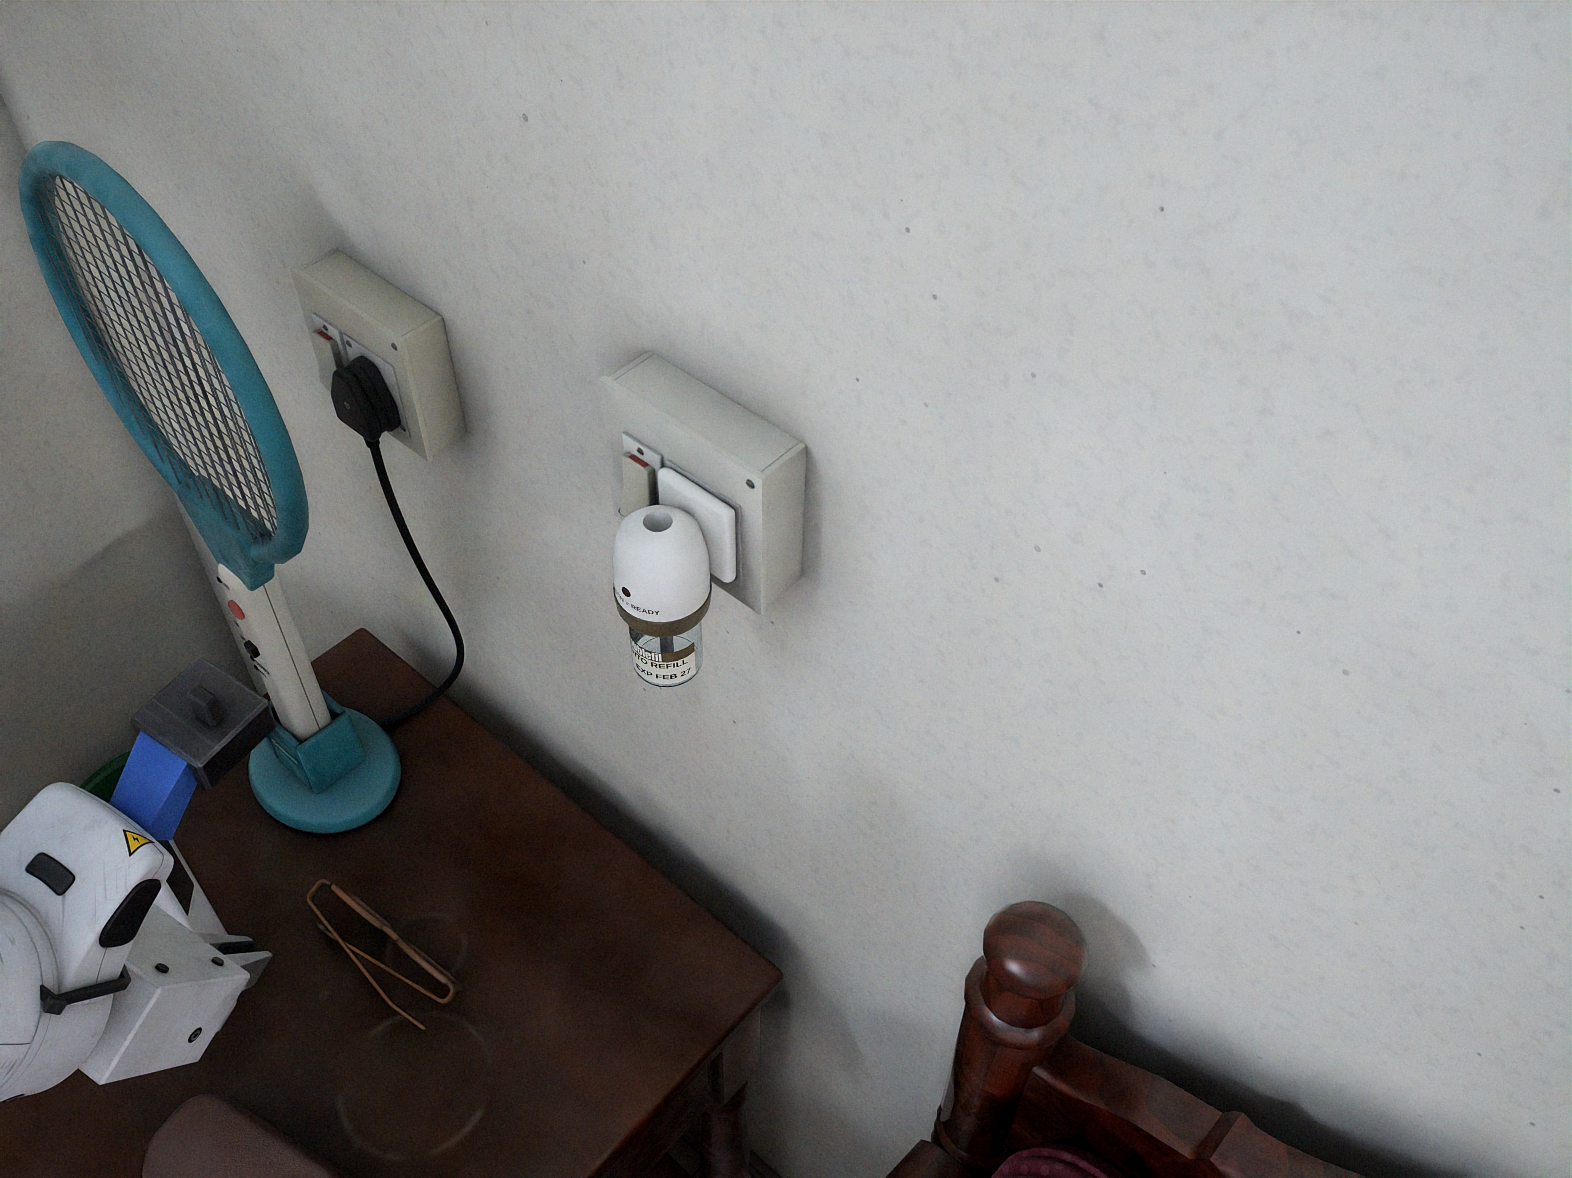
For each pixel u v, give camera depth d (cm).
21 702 144.7
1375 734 51.9
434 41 67.6
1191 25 41.1
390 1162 87.8
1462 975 56.0
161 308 74.3
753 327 63.3
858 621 71.2
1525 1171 60.2
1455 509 44.2
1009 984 66.9
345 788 103.8
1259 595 51.9
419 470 98.4
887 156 52.0
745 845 97.0
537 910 99.6
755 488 64.6
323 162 82.2
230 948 76.7
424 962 92.4
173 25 85.2
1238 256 44.4
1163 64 42.4
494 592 101.8
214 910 99.3
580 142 64.2
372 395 85.0
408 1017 92.7
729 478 65.6
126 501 142.0
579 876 101.5
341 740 102.2
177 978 64.5
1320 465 46.8
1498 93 36.4
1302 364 45.0
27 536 135.3
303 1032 93.4
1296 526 48.9
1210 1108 68.1
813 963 100.7
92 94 99.9
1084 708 62.7
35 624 141.1
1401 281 41.1
